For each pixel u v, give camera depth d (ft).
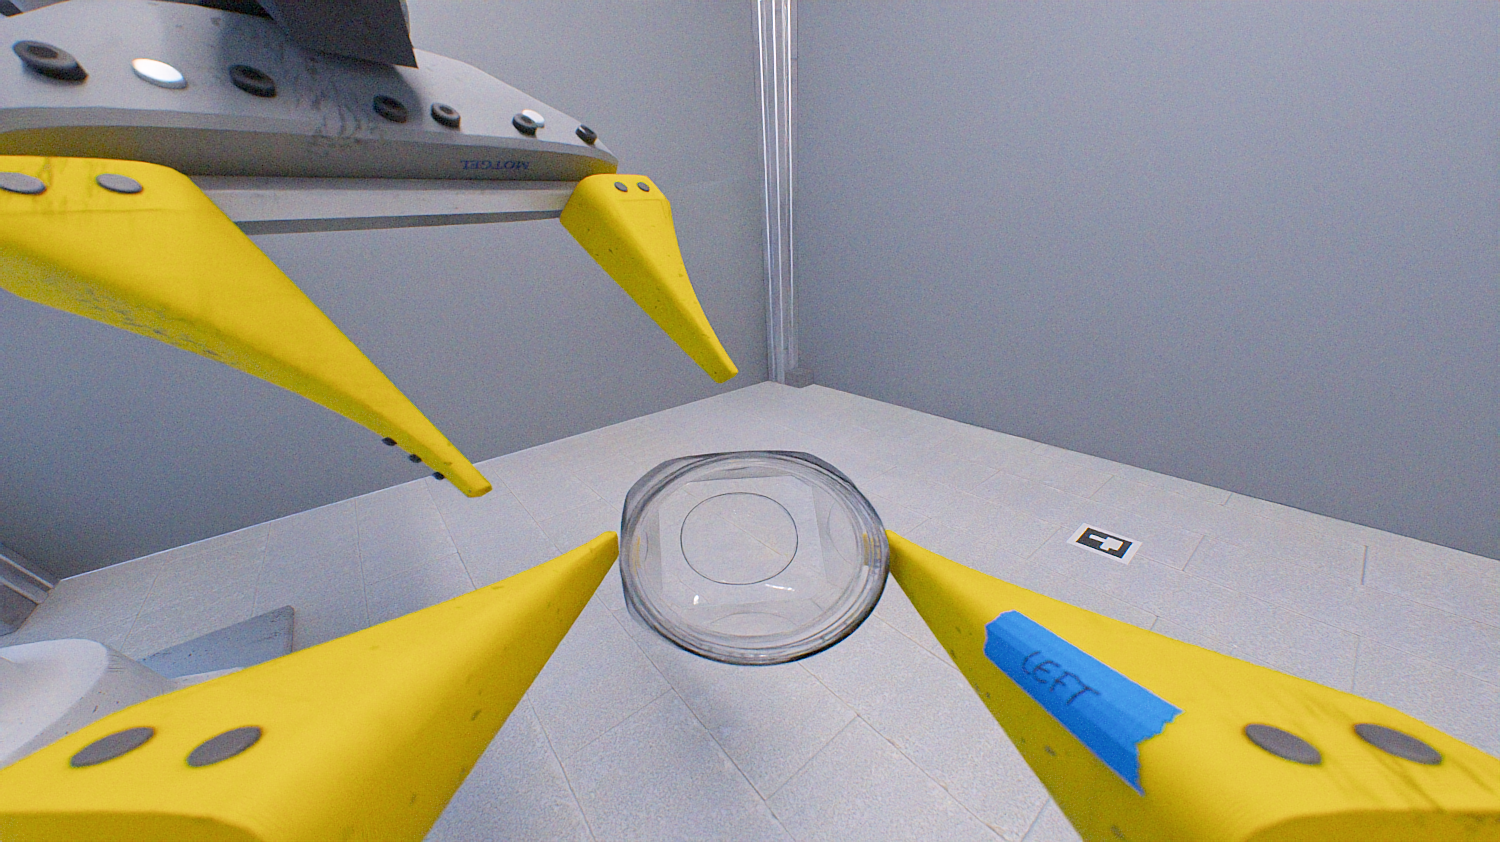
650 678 0.949
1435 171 0.966
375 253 1.446
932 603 0.285
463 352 1.725
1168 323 1.399
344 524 1.551
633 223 0.463
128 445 1.306
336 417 1.574
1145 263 1.375
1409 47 0.926
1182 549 1.234
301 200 0.318
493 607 0.229
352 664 0.172
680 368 2.378
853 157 1.900
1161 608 1.053
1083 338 1.584
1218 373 1.366
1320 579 1.111
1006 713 0.204
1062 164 1.413
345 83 0.316
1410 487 1.191
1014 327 1.736
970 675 0.238
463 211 0.411
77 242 0.220
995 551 1.263
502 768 0.799
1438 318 1.045
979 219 1.655
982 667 0.225
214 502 1.477
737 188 2.117
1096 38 1.239
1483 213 0.948
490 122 0.379
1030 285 1.631
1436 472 1.148
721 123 1.936
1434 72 0.919
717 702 0.893
